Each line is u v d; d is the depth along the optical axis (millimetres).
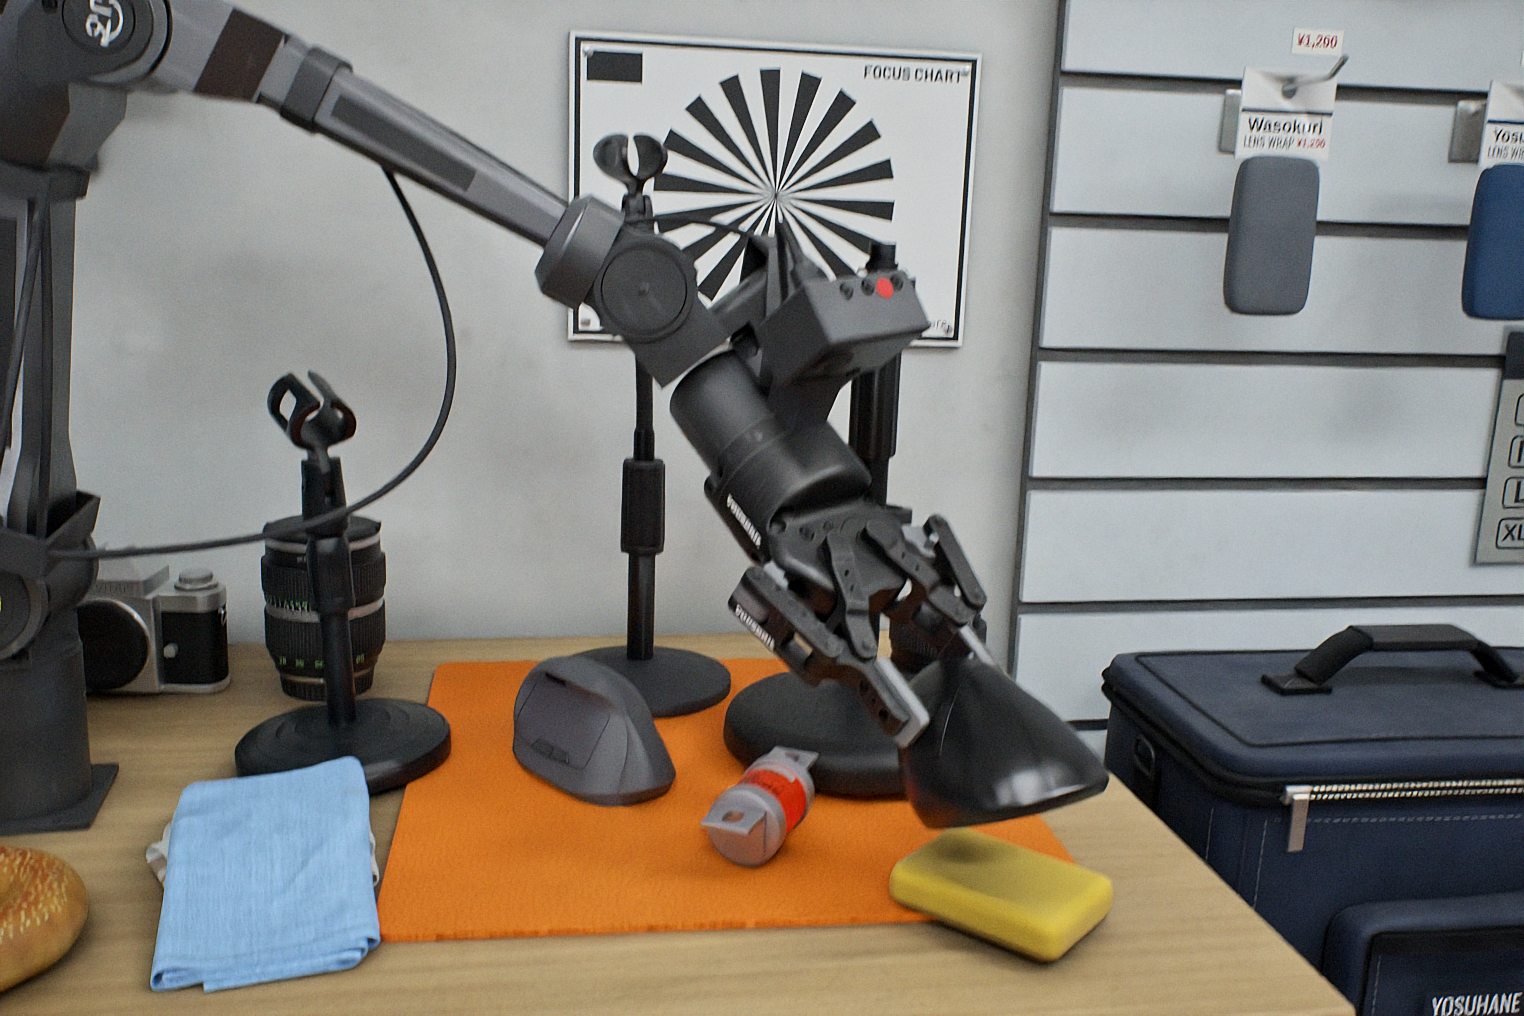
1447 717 938
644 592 929
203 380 987
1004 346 1086
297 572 887
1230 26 1036
